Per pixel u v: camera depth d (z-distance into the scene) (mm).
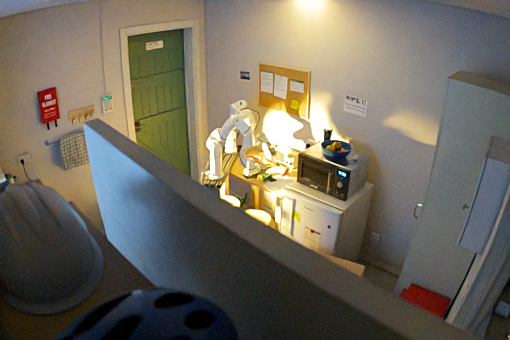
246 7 3272
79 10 2628
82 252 480
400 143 2666
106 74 3065
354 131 2934
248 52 3452
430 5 2110
